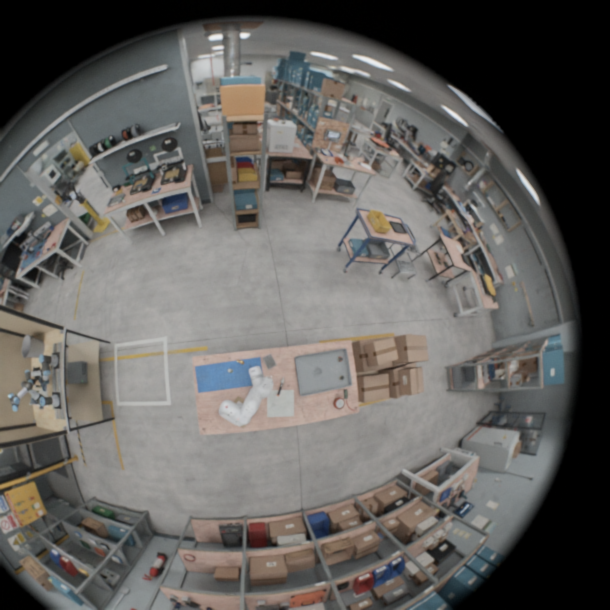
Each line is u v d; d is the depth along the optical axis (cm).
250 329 234.2
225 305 239.1
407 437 209.4
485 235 191.8
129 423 214.8
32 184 81.3
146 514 184.8
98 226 269.2
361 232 262.1
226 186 277.7
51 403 117.4
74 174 317.7
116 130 90.9
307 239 256.5
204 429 135.2
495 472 86.2
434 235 273.4
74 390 198.0
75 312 240.1
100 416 193.5
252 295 241.2
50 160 159.6
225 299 240.4
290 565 110.1
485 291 154.4
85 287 247.3
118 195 174.4
